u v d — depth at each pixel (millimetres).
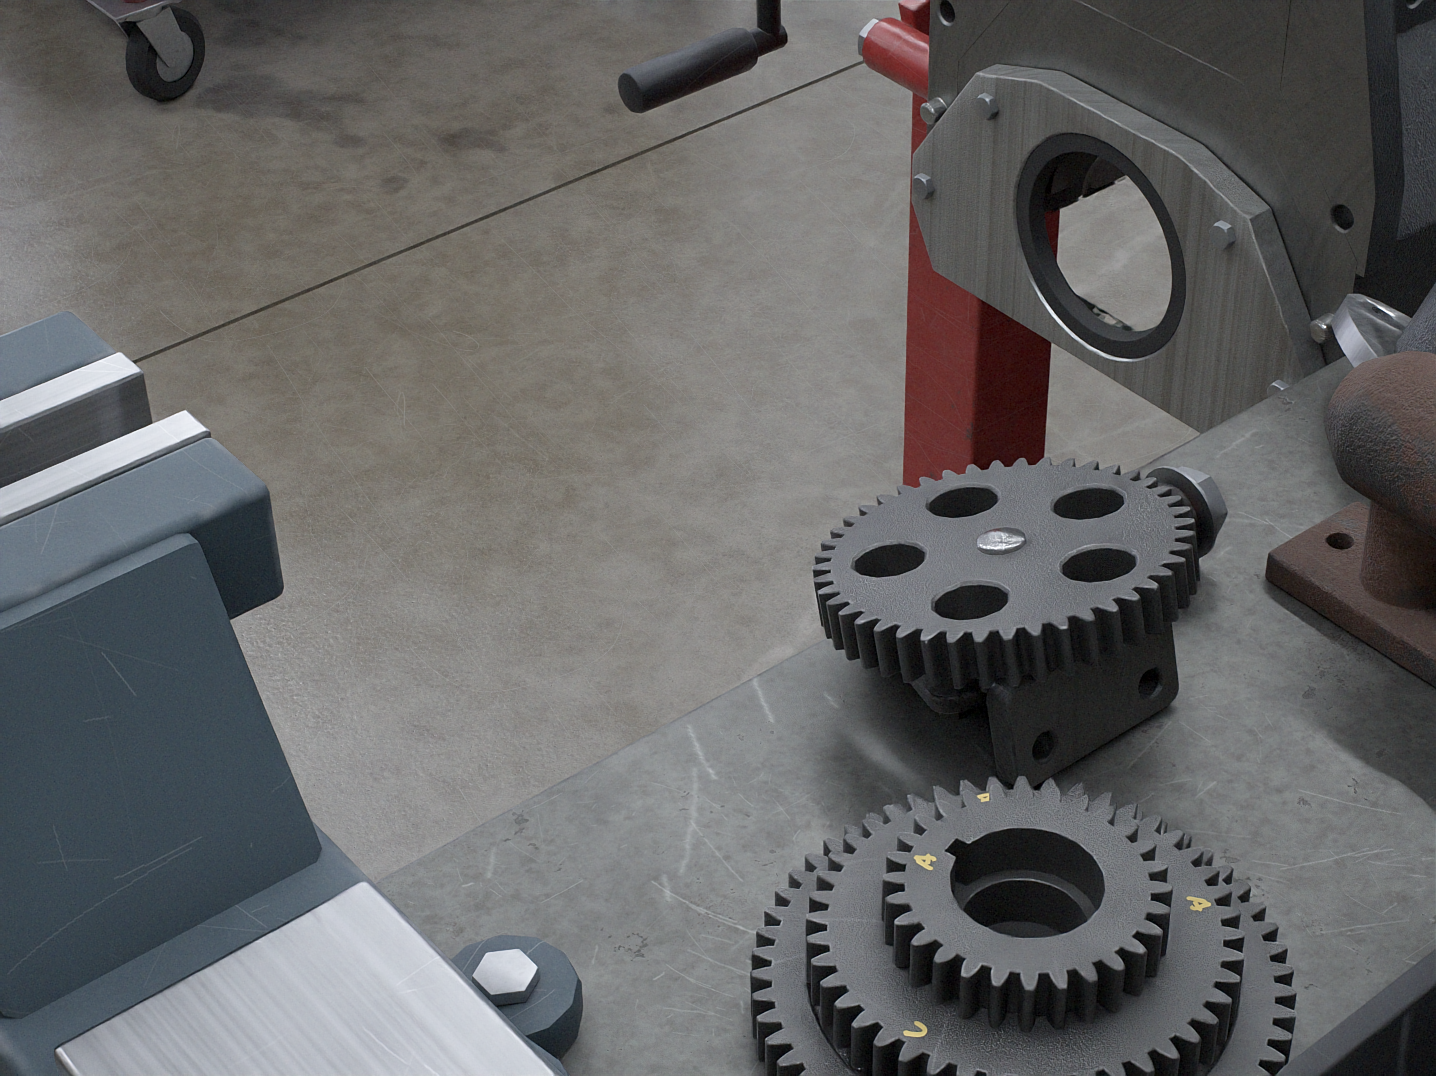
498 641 2165
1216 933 709
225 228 2671
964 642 770
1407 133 1058
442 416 2411
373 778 2042
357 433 2393
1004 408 1642
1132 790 801
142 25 2785
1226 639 854
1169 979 697
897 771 809
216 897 618
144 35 2810
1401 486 806
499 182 2731
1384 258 1039
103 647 603
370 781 2039
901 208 2676
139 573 607
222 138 2812
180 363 2486
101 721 604
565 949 755
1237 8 1032
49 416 653
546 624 2181
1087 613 766
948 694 796
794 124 2812
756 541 2261
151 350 2504
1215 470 924
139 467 634
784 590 2209
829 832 790
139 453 638
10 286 2595
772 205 2685
